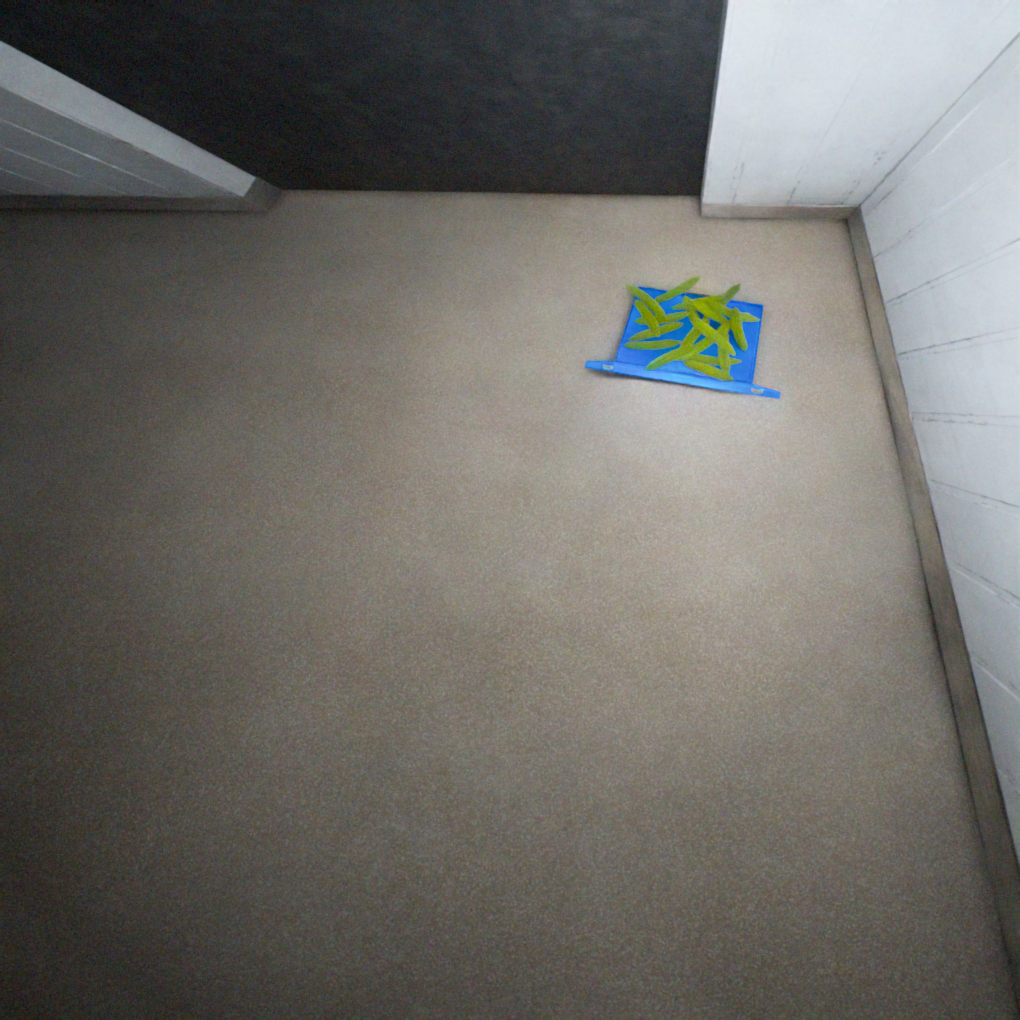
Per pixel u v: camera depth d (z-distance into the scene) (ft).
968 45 2.322
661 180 4.306
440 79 2.985
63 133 3.195
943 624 2.754
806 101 2.755
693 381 2.519
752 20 2.177
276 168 4.174
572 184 4.408
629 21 2.511
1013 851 2.165
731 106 2.811
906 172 3.332
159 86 3.088
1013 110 2.267
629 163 4.006
